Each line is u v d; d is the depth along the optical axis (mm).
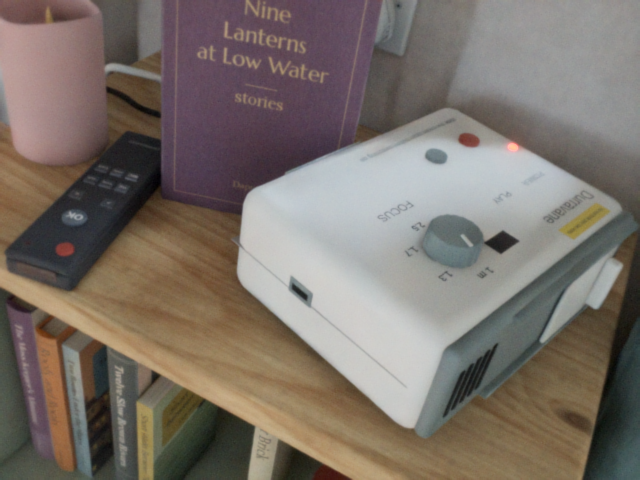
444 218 403
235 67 468
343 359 407
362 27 439
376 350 382
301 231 401
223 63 468
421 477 388
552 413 438
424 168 469
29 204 518
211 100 486
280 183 431
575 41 557
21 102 524
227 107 488
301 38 449
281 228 407
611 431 498
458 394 379
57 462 762
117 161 542
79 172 557
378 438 404
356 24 438
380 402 397
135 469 702
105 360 681
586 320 510
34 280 458
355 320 386
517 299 386
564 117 593
